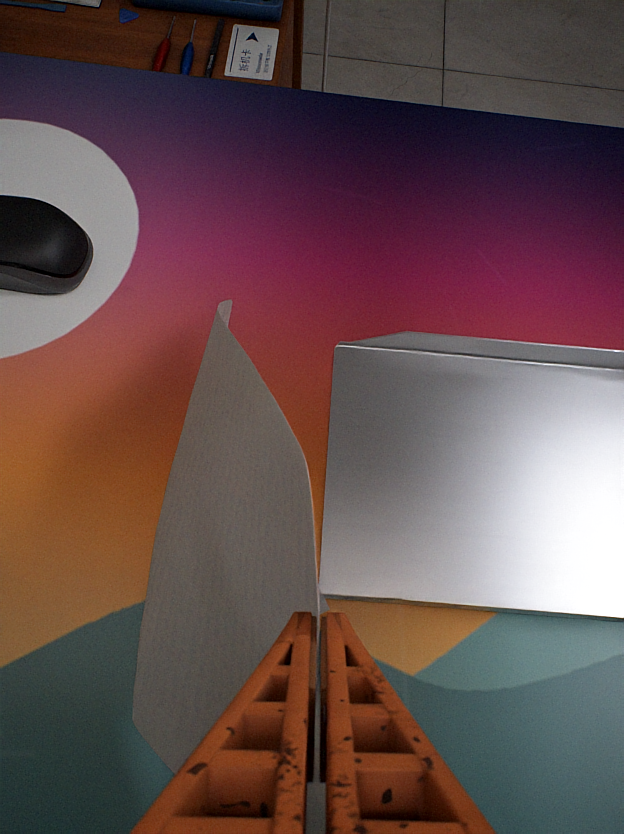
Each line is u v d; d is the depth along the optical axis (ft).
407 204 1.558
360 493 1.260
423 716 1.113
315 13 6.100
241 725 0.288
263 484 0.646
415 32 6.078
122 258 1.448
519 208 1.573
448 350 1.381
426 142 1.641
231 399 0.801
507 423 1.338
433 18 6.170
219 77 2.293
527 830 1.056
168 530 1.001
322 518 1.240
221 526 0.812
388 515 1.245
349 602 1.181
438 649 1.158
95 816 1.028
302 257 1.478
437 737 1.102
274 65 2.333
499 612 1.190
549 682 1.147
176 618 0.941
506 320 1.443
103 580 1.171
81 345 1.356
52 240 1.320
